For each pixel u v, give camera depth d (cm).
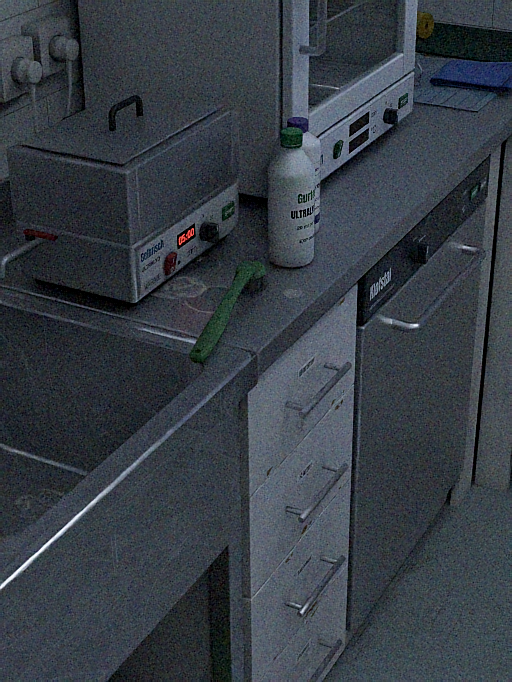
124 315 172.4
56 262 175.7
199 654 196.4
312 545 203.5
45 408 180.5
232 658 184.9
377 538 231.0
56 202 170.8
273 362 173.4
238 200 192.5
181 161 174.4
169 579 156.4
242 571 183.7
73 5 210.3
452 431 260.3
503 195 255.3
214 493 162.5
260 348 164.0
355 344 200.1
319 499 191.1
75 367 174.4
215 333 164.3
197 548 161.6
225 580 178.0
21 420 183.9
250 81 196.4
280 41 191.5
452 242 231.0
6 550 127.7
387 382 215.9
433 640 244.8
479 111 246.6
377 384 211.5
